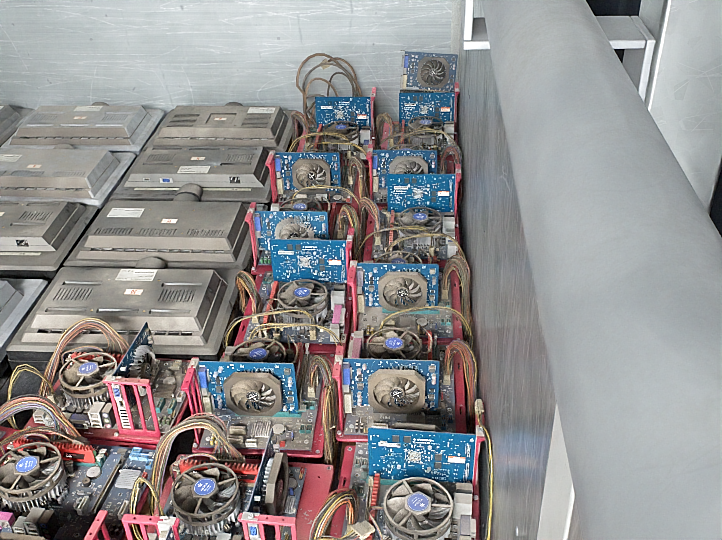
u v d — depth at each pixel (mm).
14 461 1165
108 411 1258
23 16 2276
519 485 773
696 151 367
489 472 1039
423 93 2134
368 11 2194
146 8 2236
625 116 186
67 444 1195
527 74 225
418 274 1434
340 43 2250
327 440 1202
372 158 1843
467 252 1698
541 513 628
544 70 219
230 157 2037
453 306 1530
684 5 332
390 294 1462
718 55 342
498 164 1040
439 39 2222
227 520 1096
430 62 2236
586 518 113
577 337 134
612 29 356
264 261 1658
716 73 347
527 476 718
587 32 239
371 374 1244
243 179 1949
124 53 2314
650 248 139
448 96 2134
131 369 1277
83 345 1464
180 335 1456
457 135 2301
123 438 1265
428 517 1071
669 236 142
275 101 2361
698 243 141
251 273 1652
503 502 913
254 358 1314
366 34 2230
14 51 2337
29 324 1497
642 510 101
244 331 1485
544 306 154
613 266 139
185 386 1186
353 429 1256
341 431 1260
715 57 343
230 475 1131
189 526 1086
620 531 102
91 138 2218
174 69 2330
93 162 2018
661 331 121
